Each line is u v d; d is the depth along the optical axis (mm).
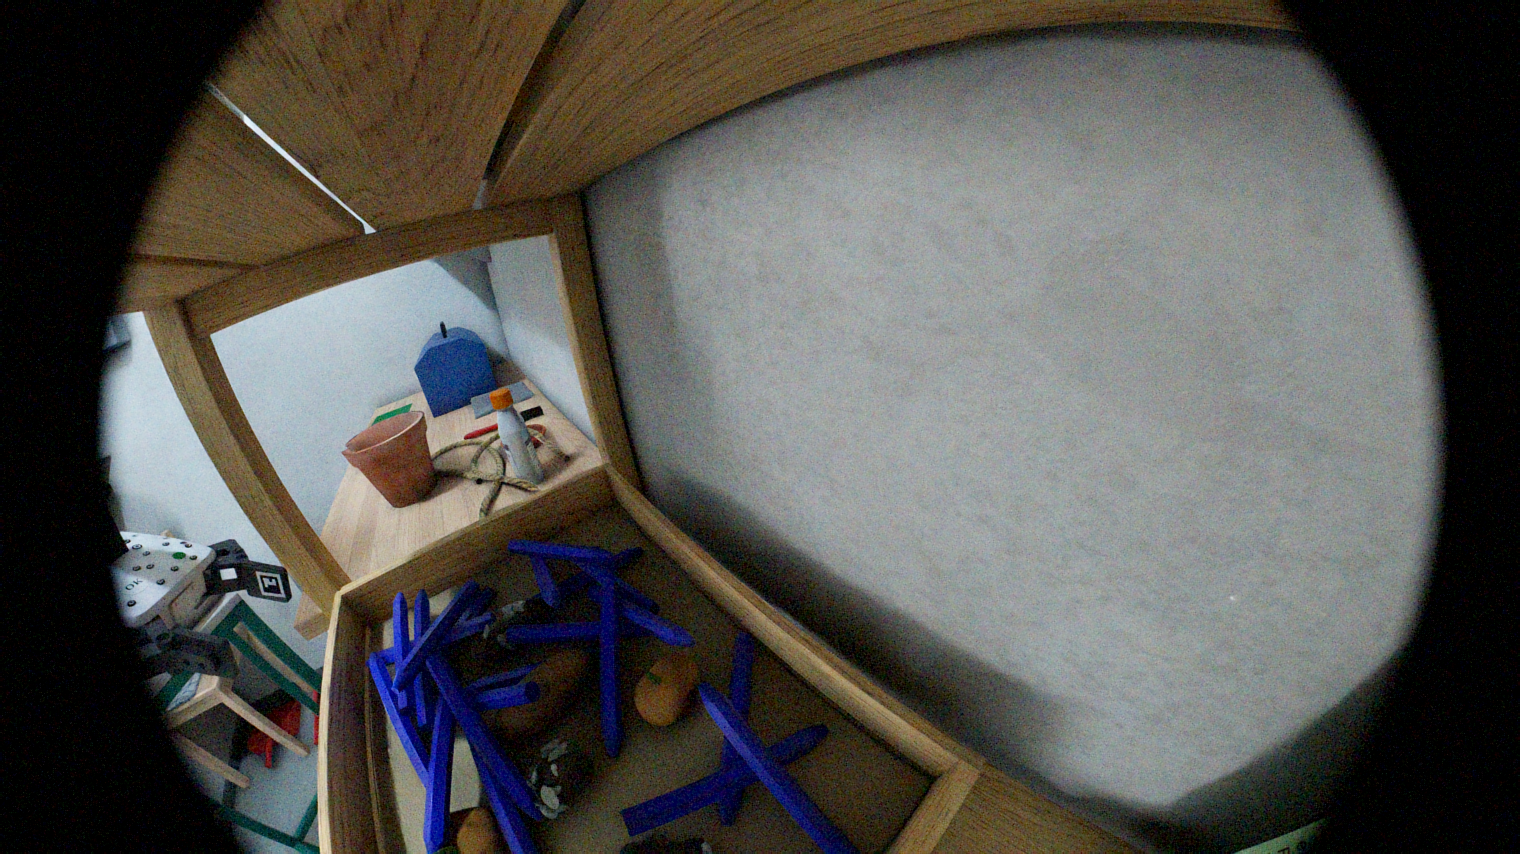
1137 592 112
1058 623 143
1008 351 125
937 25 73
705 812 152
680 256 247
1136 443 101
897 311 152
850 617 265
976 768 131
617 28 71
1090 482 117
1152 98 59
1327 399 50
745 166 176
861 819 145
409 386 989
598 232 328
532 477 507
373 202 145
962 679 202
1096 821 148
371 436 463
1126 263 85
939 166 114
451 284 993
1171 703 106
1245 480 75
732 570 389
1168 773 108
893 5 66
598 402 411
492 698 168
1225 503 81
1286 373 58
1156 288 81
